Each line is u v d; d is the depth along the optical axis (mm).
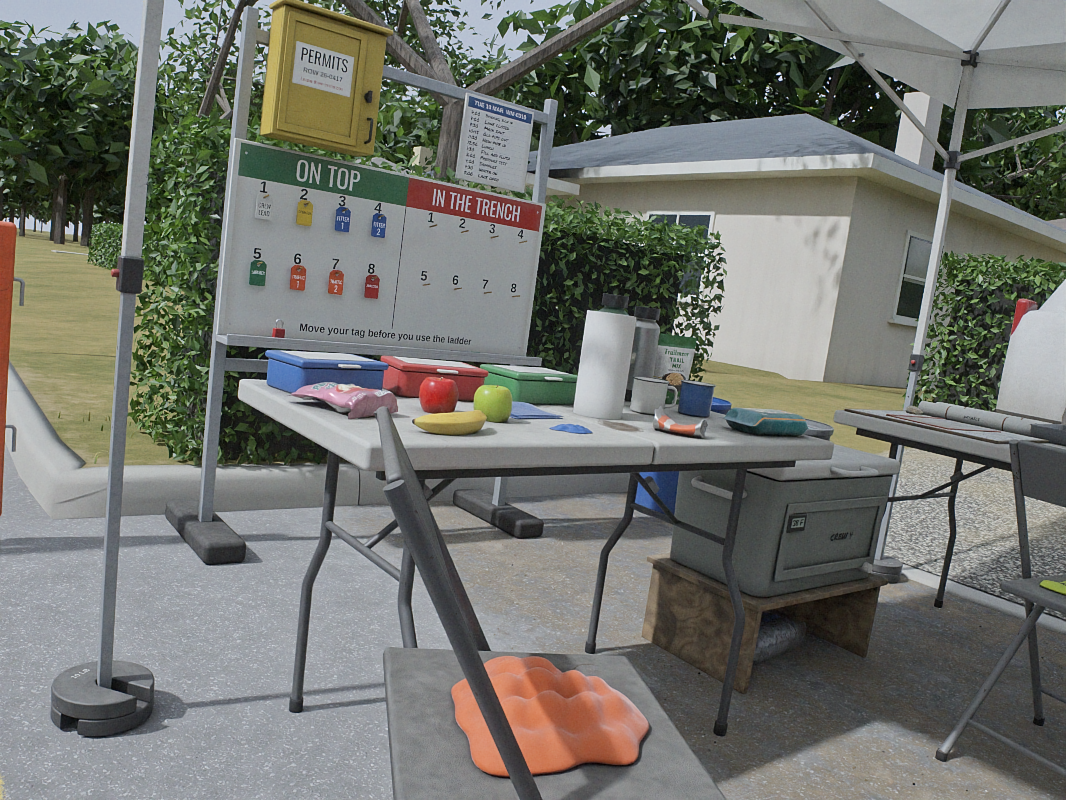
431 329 3243
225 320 2767
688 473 2454
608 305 2137
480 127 3208
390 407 1505
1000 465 2473
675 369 2321
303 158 2823
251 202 2747
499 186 3309
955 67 3318
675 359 2317
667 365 2308
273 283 2841
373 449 1253
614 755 986
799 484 2252
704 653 2371
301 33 2640
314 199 2872
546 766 948
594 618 2386
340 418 1420
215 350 2777
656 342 2240
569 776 951
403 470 869
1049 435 2711
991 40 3221
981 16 3104
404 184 3063
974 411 2978
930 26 3127
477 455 1369
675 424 1764
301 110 2686
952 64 3301
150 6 1540
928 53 3094
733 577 2005
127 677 1756
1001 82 3241
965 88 3295
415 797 873
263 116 2706
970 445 2488
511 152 3312
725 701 2005
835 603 2712
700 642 2384
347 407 1436
